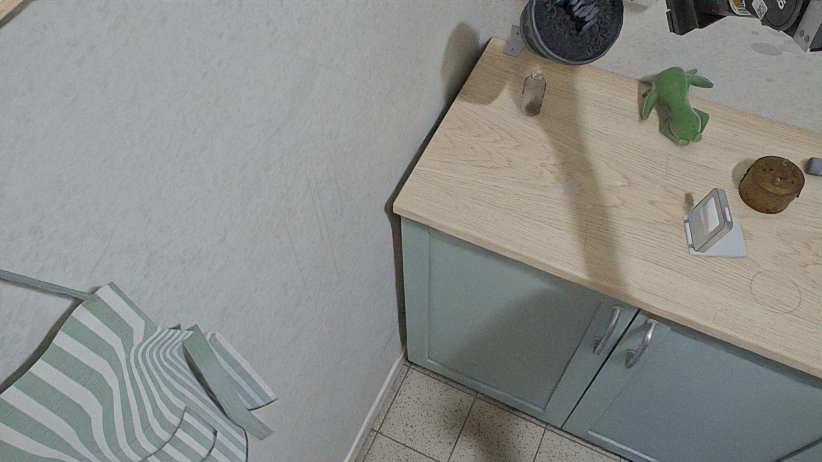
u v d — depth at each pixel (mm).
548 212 1055
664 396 1240
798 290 969
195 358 563
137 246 534
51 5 378
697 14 724
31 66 381
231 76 569
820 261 996
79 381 441
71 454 481
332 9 696
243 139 625
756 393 1082
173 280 602
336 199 908
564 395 1433
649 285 979
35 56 381
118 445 516
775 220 1038
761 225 1034
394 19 866
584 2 812
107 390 472
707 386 1136
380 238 1179
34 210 421
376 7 799
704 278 983
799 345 922
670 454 1449
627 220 1044
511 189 1082
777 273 986
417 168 1111
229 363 647
